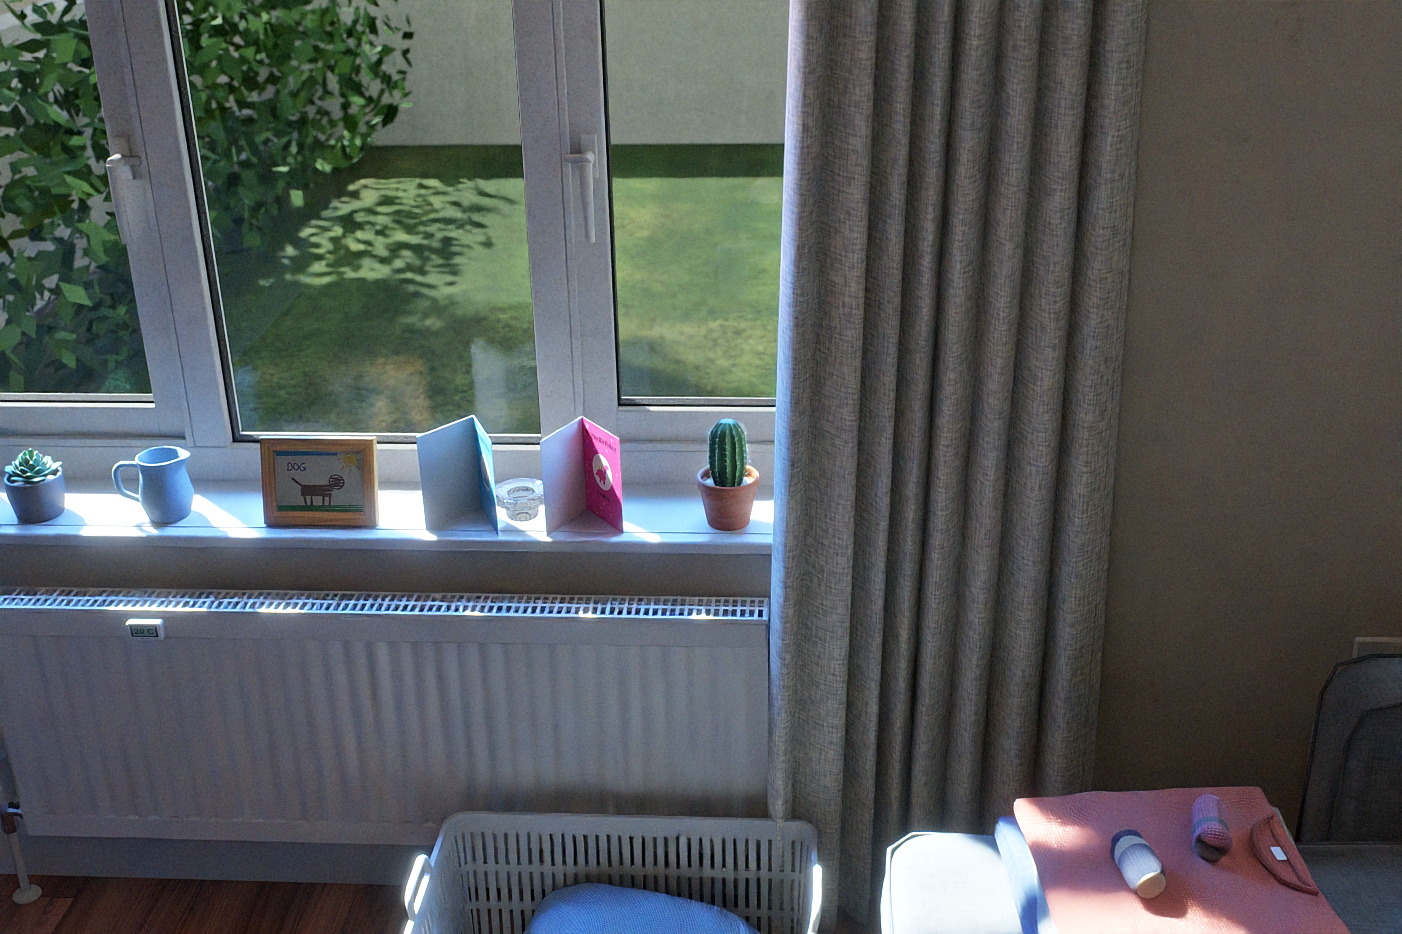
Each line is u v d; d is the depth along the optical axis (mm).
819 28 1854
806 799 2347
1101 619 2225
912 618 2229
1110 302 1989
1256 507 2214
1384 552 2229
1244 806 1871
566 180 2255
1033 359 2042
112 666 2336
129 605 2305
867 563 2194
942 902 1859
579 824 2328
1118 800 1886
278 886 2580
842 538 2137
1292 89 1975
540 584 2343
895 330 2018
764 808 2369
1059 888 1737
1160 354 2130
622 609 2272
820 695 2258
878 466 2114
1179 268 2080
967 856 1938
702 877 2529
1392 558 2232
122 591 2349
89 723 2386
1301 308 2091
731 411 2404
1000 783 2333
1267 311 2096
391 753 2367
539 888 2372
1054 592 2216
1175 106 1994
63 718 2382
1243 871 1753
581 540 2276
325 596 2329
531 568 2333
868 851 2385
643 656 2270
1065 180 1917
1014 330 2034
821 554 2171
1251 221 2047
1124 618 2300
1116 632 2311
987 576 2161
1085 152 1958
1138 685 2345
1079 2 1825
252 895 2561
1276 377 2133
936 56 1870
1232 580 2263
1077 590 2159
